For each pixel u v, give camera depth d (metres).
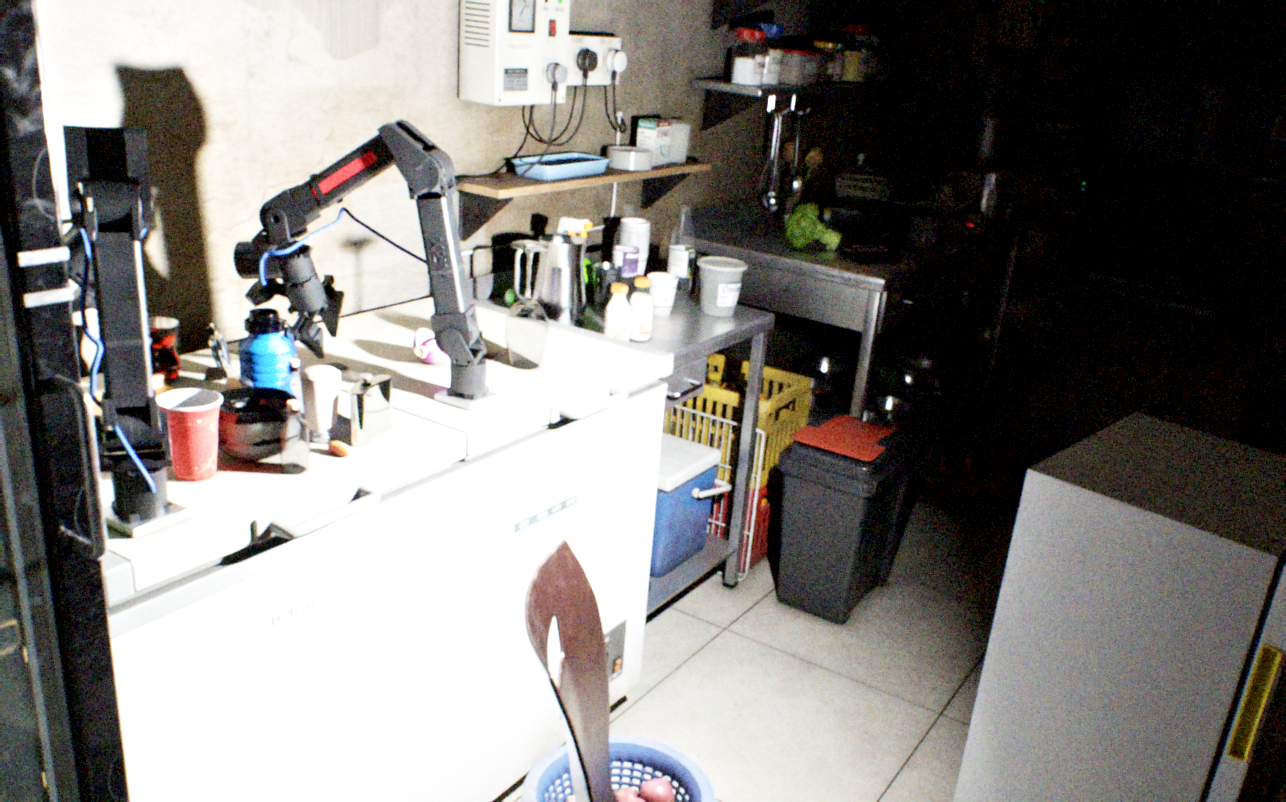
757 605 3.072
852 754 2.492
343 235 2.310
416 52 2.346
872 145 4.589
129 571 1.284
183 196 1.973
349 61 2.204
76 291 1.544
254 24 2.002
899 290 3.291
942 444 4.395
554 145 2.724
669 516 2.825
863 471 2.819
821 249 3.448
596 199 3.038
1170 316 6.884
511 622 2.012
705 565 2.982
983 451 4.241
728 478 3.170
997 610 1.959
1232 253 6.400
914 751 2.527
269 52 2.043
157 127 1.896
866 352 3.246
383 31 2.256
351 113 2.242
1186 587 1.726
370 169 1.725
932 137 5.175
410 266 2.500
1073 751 1.921
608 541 2.236
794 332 4.421
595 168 2.761
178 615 1.373
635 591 2.394
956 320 5.363
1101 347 6.032
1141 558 1.763
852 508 2.861
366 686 1.715
